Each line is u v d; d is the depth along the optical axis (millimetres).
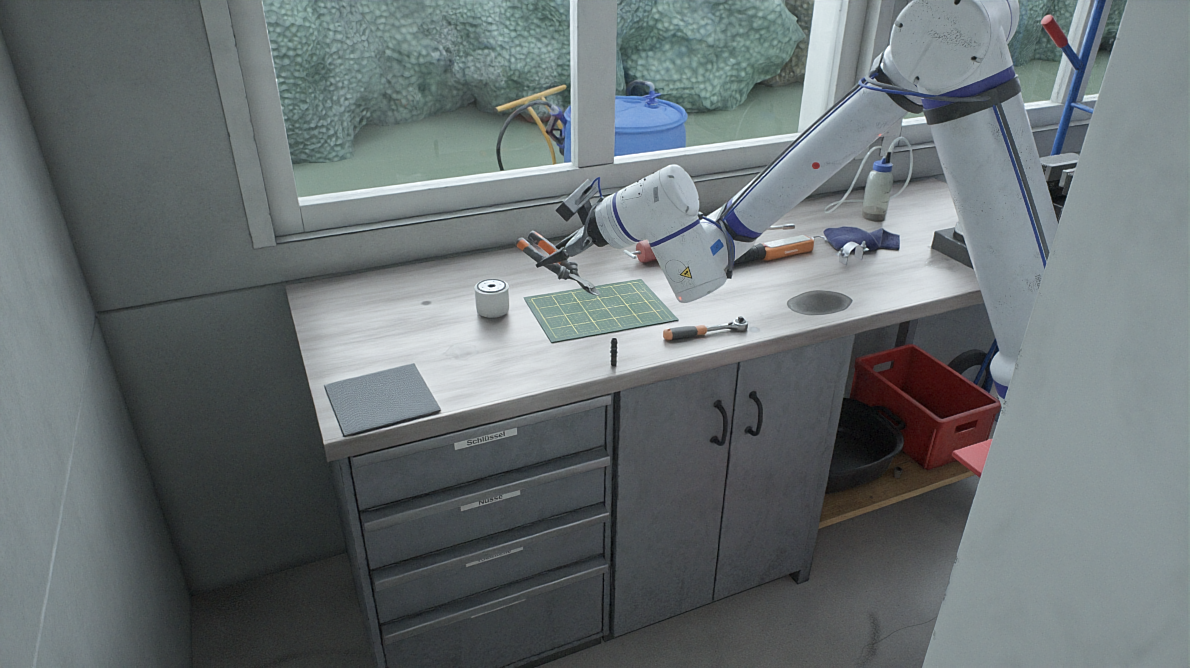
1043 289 480
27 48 1571
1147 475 443
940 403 2757
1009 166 1070
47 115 1634
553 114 3464
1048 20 2359
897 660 2134
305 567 2390
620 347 1742
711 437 1891
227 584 2320
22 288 1333
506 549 1764
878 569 2409
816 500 2202
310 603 2275
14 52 1566
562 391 1606
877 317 1888
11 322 1242
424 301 1913
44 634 1104
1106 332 449
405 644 1818
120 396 1913
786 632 2208
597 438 1770
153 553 1909
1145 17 398
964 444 2561
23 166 1496
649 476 1866
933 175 2733
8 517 1064
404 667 1850
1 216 1303
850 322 1858
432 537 1707
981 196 1095
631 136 3198
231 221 1872
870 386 2713
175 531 2176
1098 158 433
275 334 2039
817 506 2217
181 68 1692
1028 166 1075
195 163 1785
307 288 1964
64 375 1473
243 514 2237
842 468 2552
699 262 1442
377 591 1713
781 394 1922
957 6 1005
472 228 2126
